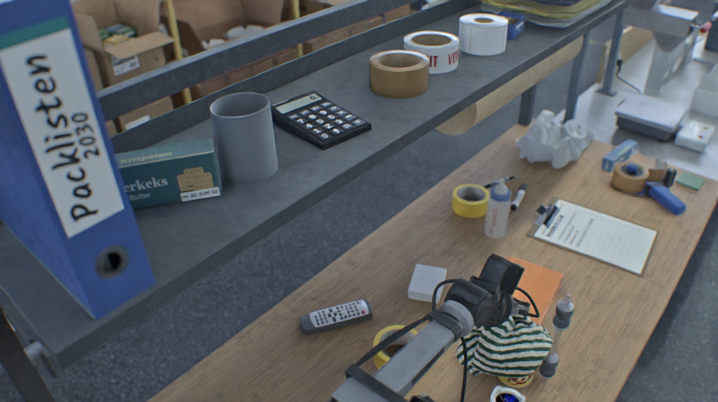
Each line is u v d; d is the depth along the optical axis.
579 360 1.178
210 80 3.394
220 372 1.180
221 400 1.121
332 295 1.366
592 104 2.495
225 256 0.658
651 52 3.067
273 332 1.272
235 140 0.718
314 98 0.930
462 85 1.012
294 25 1.010
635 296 1.329
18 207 0.569
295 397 1.126
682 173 1.762
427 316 0.780
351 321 1.278
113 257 0.637
